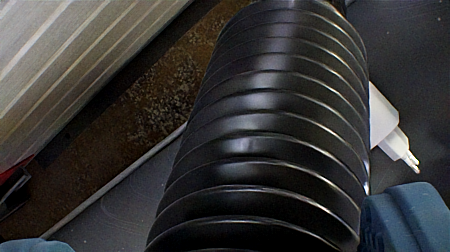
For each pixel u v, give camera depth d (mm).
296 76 149
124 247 543
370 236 91
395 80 455
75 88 883
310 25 175
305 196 118
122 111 1090
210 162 127
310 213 118
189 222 115
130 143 1101
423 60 446
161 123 1078
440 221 80
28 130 874
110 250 547
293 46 162
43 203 1177
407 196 88
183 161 138
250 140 131
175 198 132
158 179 520
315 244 111
